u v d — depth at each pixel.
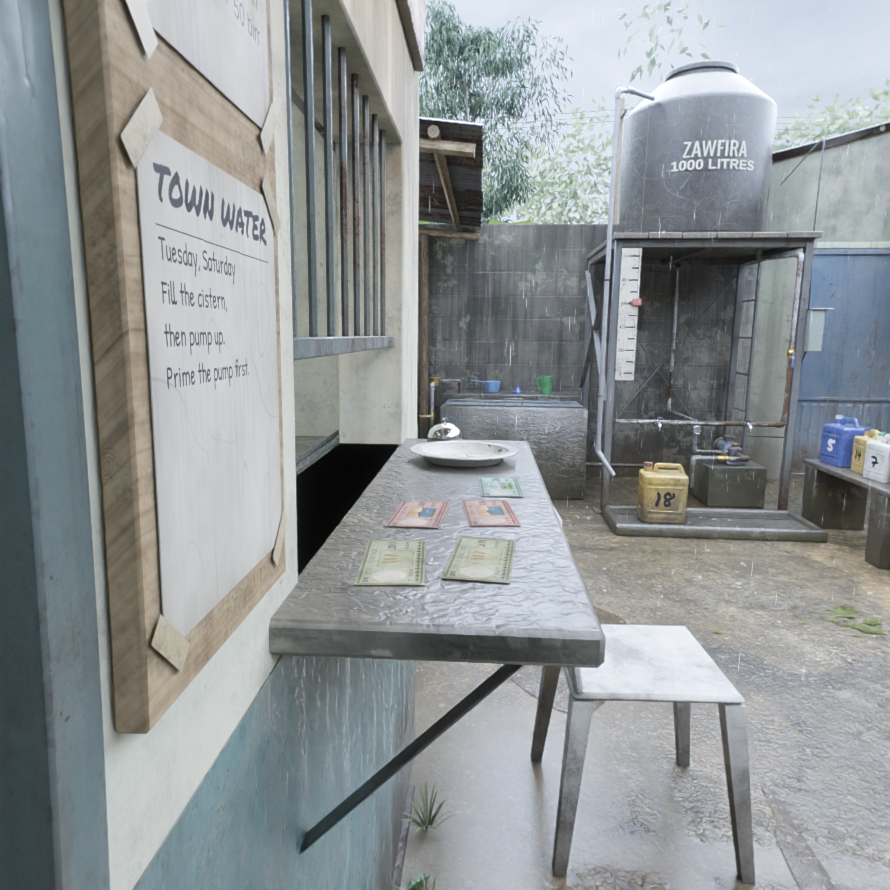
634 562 3.902
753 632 3.012
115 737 0.364
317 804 0.825
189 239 0.387
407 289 1.641
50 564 0.299
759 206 4.844
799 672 2.669
